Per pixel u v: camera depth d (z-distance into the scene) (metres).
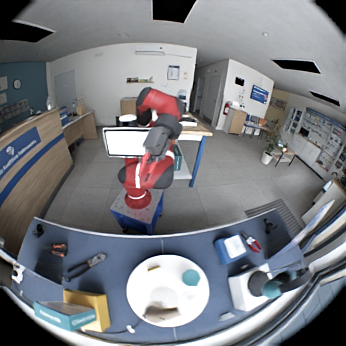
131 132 0.514
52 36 0.615
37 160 0.796
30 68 0.990
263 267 0.276
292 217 1.104
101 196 1.294
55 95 2.361
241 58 2.266
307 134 2.698
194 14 0.885
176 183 1.653
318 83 1.034
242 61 2.469
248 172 2.024
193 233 0.537
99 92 2.779
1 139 0.273
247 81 3.060
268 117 4.946
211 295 0.265
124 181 0.548
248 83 3.104
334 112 1.329
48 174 0.987
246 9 0.468
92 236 0.433
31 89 1.342
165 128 0.387
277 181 1.840
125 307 0.197
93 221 0.998
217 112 3.857
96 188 1.382
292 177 1.994
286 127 3.795
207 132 1.109
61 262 0.260
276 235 0.471
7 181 0.356
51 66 1.718
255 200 1.444
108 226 0.997
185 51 2.448
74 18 0.500
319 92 1.341
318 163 2.146
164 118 0.388
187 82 3.034
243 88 3.216
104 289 0.241
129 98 2.845
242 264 0.372
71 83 2.366
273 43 0.918
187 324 0.154
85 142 2.410
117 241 0.448
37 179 0.784
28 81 1.126
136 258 0.398
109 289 0.248
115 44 2.022
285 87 2.948
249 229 0.538
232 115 3.408
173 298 0.238
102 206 1.180
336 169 1.382
